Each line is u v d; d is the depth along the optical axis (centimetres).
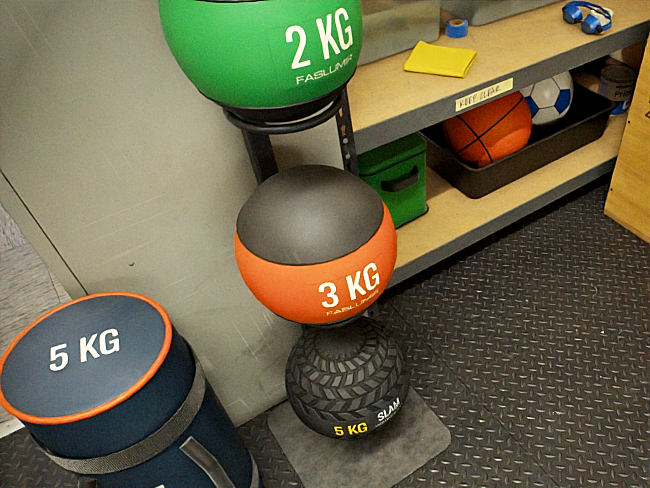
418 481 110.1
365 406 91.4
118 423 66.6
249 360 108.3
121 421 66.7
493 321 137.7
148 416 69.3
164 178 76.7
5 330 136.2
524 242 157.2
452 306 141.1
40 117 63.7
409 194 136.4
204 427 80.1
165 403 71.0
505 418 119.5
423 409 119.8
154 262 83.4
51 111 64.0
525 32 129.6
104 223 75.3
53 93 63.1
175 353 72.1
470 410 120.8
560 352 131.2
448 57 118.3
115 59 64.8
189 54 49.8
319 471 110.5
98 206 73.5
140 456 71.2
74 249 74.9
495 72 116.2
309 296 69.2
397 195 133.9
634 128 142.6
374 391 91.6
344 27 51.7
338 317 74.2
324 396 90.1
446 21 127.7
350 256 68.7
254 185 86.0
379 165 124.5
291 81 51.1
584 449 114.6
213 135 77.4
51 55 60.9
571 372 127.4
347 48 53.1
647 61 130.9
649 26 135.5
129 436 68.8
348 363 90.3
